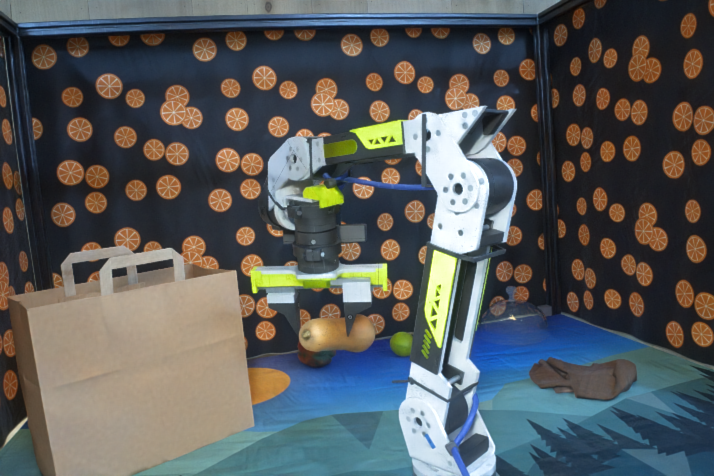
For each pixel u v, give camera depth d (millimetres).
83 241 1197
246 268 1291
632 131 1144
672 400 874
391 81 1336
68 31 1115
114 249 918
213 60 1225
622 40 1137
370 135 565
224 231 1268
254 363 1269
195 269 1007
